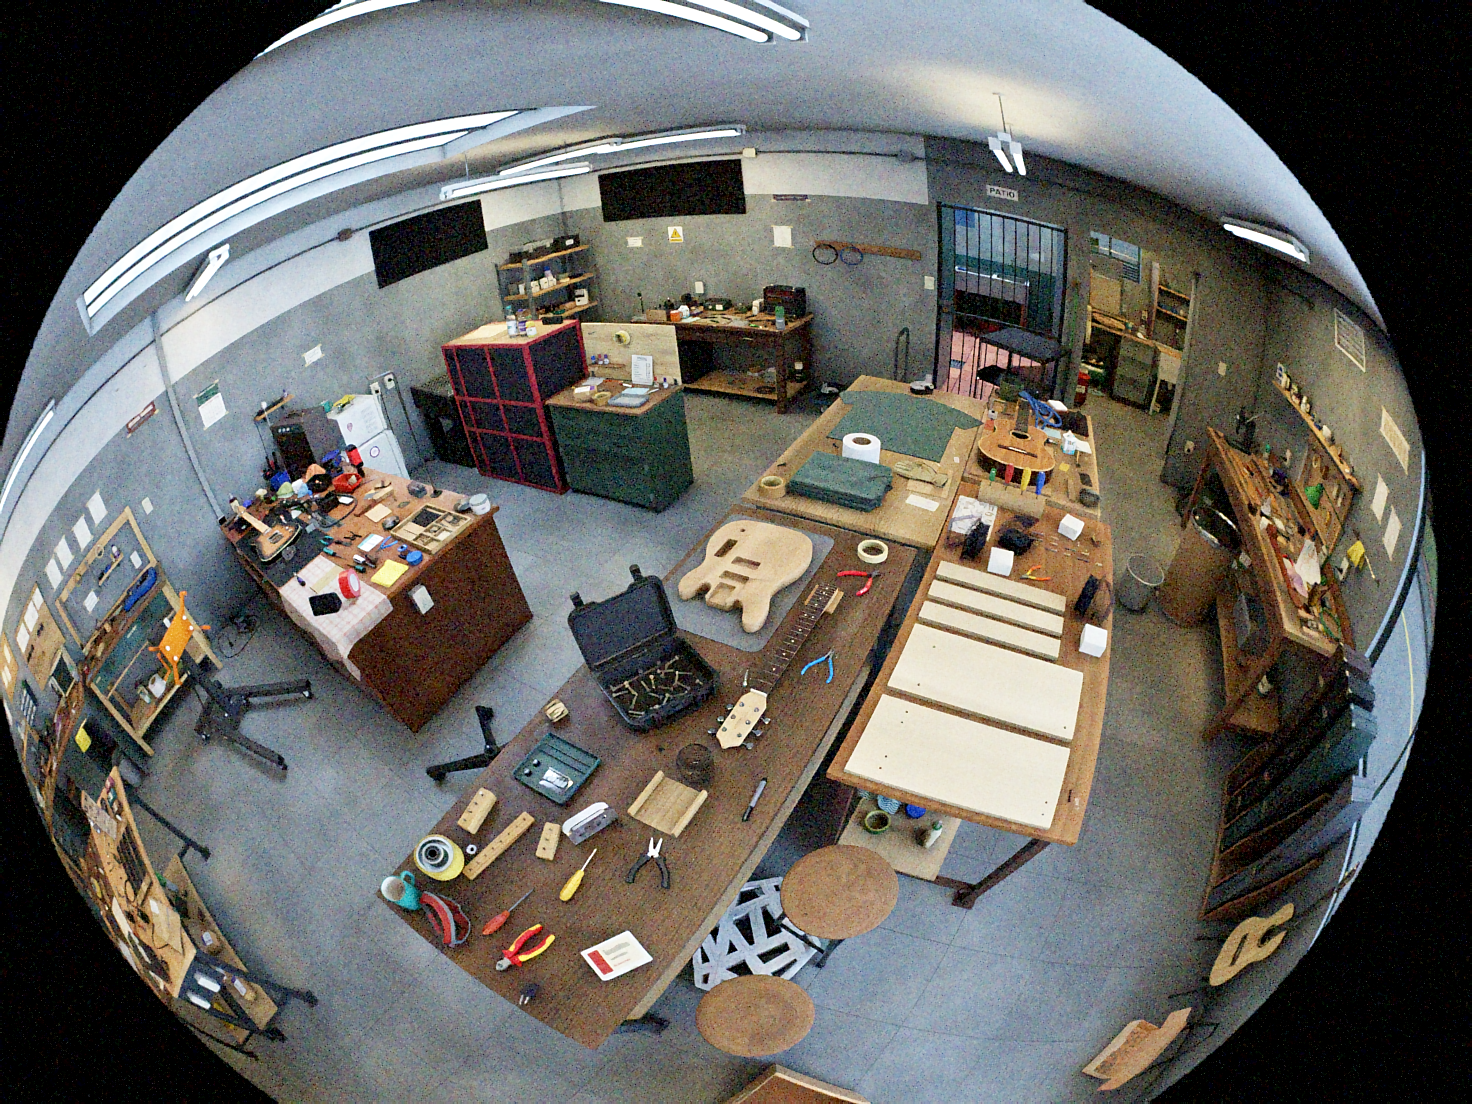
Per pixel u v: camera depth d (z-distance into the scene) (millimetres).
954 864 1802
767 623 1735
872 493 2129
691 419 4687
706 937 1575
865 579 1852
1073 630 1586
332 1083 701
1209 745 1878
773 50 940
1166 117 428
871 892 1225
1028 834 1116
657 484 3558
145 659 2364
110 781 1032
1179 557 2440
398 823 2056
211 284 2044
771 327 4171
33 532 968
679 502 3751
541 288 4695
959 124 1977
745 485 3849
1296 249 565
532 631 2952
